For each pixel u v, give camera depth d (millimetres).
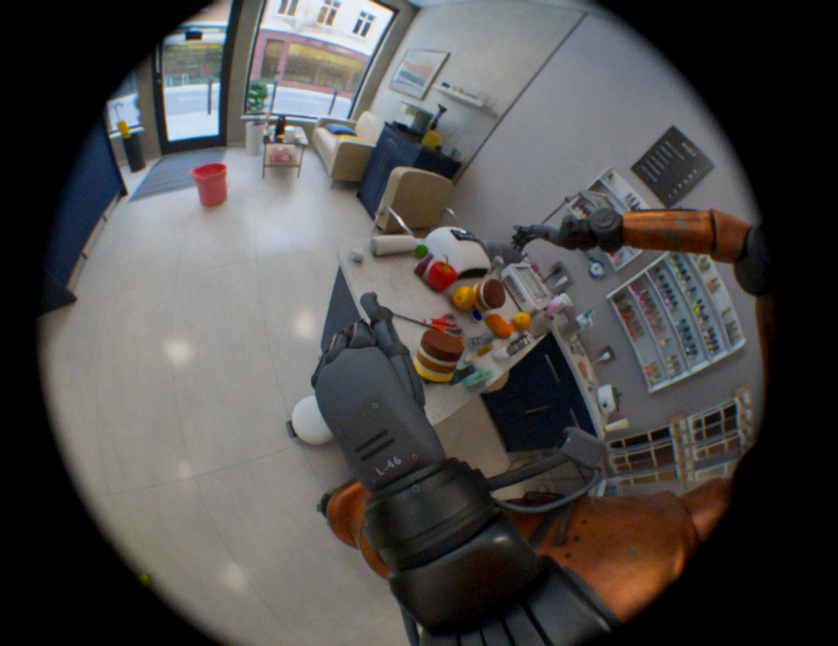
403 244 566
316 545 572
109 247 511
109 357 401
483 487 65
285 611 280
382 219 1029
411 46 1153
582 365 836
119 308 511
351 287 472
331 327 768
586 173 732
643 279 642
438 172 1389
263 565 401
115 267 533
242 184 1407
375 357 109
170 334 688
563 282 1024
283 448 771
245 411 764
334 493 628
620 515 100
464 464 79
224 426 676
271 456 724
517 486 1165
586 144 653
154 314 659
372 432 88
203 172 981
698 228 96
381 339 132
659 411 591
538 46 470
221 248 1058
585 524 121
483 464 1165
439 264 551
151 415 473
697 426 342
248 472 630
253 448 700
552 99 654
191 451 527
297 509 642
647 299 627
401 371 112
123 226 613
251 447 697
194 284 869
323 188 1872
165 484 368
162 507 299
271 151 1611
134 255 649
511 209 1209
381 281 514
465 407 1339
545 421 1006
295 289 1207
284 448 773
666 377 565
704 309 363
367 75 1629
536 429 1061
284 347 1015
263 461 693
